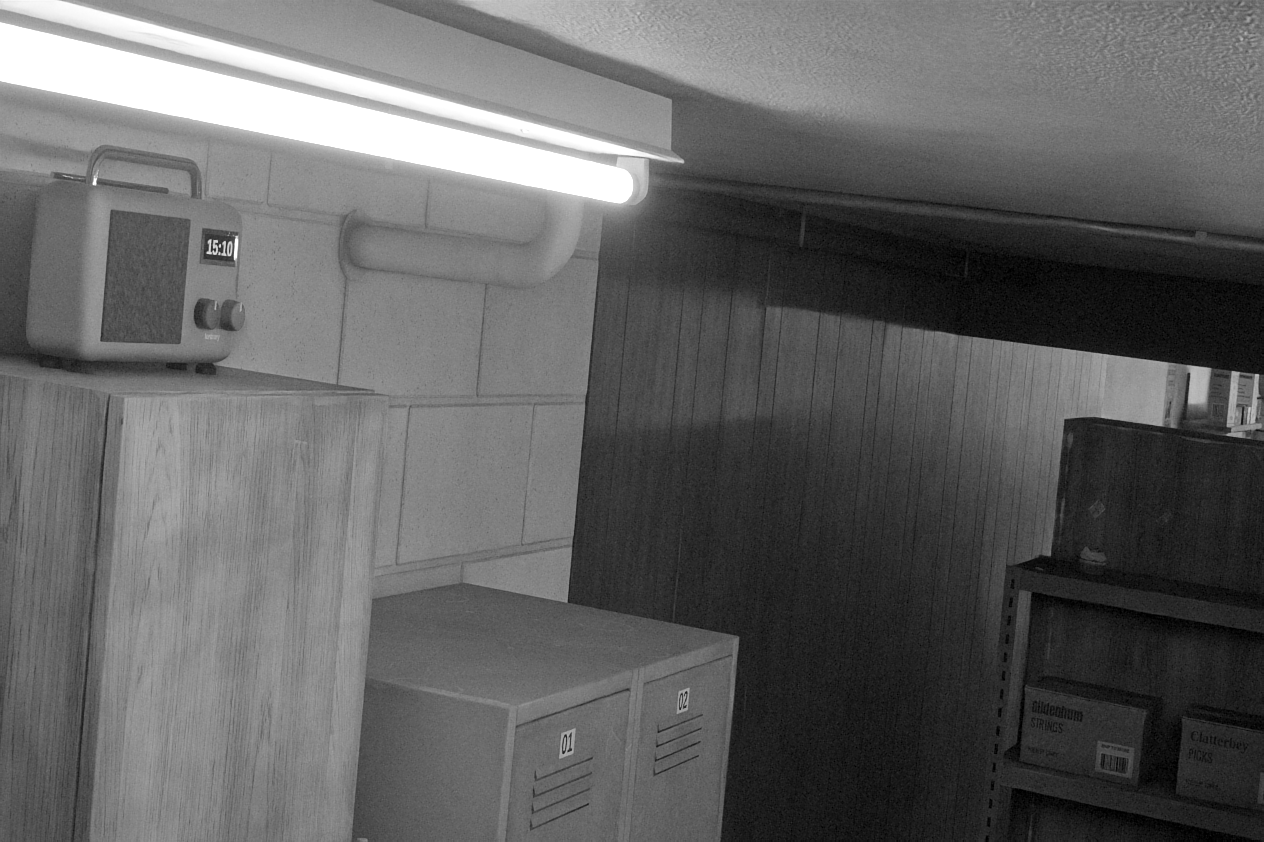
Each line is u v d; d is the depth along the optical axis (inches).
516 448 131.96
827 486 191.22
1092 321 221.67
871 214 162.17
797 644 187.91
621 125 75.00
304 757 88.96
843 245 161.48
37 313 81.84
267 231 104.04
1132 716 201.80
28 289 88.14
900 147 88.76
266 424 83.69
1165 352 218.83
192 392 80.24
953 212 131.13
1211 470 210.17
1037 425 269.27
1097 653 214.63
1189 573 211.07
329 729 90.62
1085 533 214.99
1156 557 212.30
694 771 115.60
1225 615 195.91
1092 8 43.36
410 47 60.97
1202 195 94.45
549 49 66.22
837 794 204.15
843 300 189.93
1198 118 62.09
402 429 118.46
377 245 110.11
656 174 138.53
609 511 146.31
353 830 96.40
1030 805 217.38
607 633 115.49
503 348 128.85
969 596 245.18
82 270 81.08
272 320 105.26
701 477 161.89
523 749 95.05
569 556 141.04
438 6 58.21
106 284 81.48
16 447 76.93
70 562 76.06
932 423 222.29
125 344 83.11
